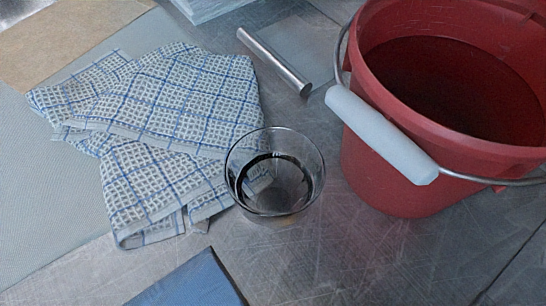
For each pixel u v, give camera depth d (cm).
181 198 31.2
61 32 46.5
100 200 32.4
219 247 29.9
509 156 16.6
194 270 28.1
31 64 43.3
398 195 26.9
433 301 27.5
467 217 31.9
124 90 35.8
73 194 32.7
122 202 30.6
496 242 30.5
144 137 34.3
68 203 32.2
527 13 25.2
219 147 34.6
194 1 45.8
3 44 45.6
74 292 27.6
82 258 29.2
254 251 29.7
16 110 38.9
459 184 22.2
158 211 30.8
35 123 37.9
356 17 22.6
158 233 30.4
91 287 27.8
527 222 31.7
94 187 33.2
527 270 29.1
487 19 26.8
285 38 47.2
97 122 34.1
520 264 29.4
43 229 30.6
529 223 31.6
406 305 27.3
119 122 34.2
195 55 39.9
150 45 46.1
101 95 39.6
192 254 29.5
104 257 29.3
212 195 31.7
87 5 50.4
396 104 18.2
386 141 18.6
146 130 34.7
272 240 30.3
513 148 16.4
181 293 27.0
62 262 29.0
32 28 47.3
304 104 40.1
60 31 46.6
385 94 18.6
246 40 44.5
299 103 40.2
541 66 24.9
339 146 36.5
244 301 27.0
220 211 31.9
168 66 37.8
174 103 36.1
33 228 30.7
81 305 27.0
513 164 18.9
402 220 31.6
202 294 27.0
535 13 25.0
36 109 38.4
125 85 36.0
